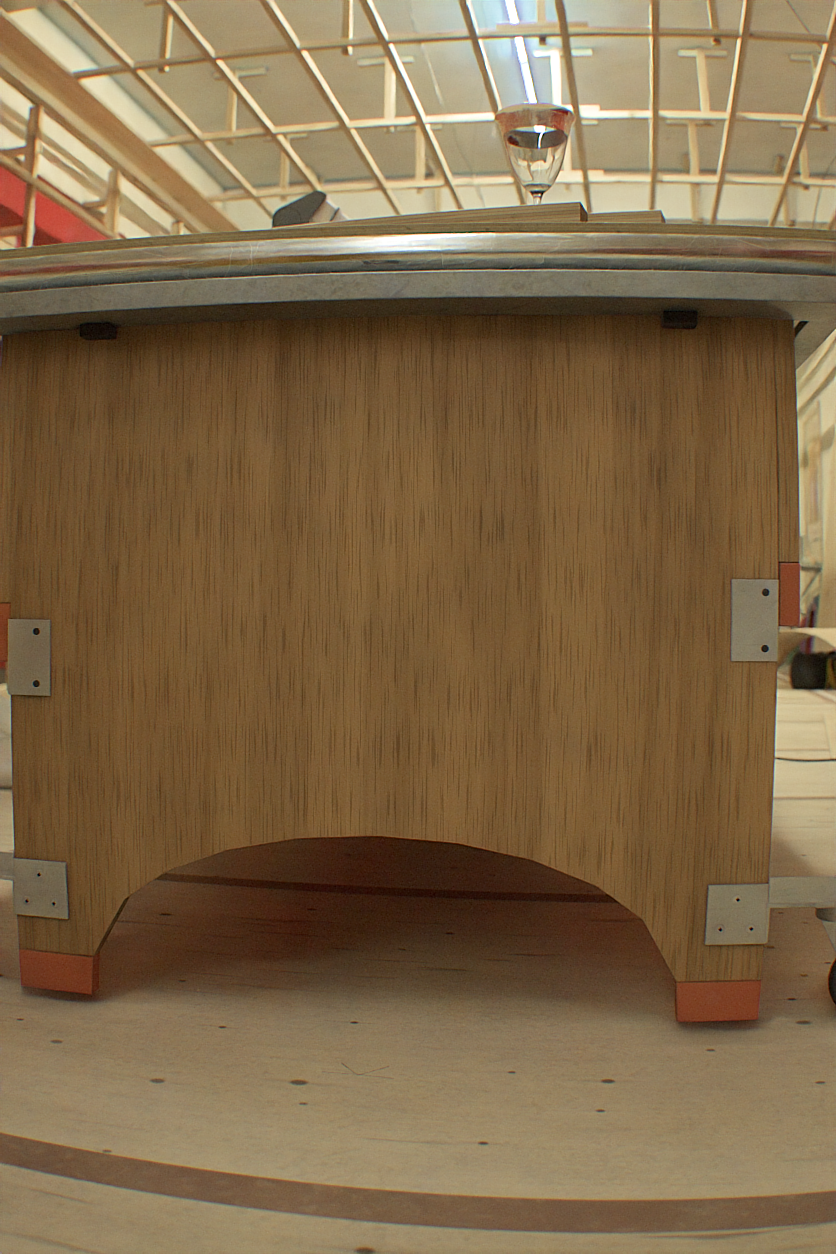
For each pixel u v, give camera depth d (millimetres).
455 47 5546
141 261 1077
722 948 1038
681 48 5397
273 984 1210
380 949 1352
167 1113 858
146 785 1107
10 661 1123
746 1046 993
